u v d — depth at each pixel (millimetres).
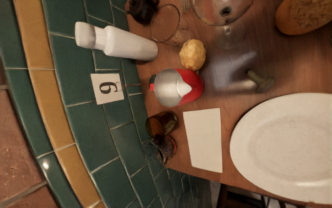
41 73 174
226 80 213
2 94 131
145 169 382
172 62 291
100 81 201
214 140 258
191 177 703
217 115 241
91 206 216
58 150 188
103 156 266
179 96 298
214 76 228
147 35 322
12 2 139
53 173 173
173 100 259
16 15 144
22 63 151
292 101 134
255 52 164
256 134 187
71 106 218
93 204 221
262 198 720
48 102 182
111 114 304
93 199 223
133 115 374
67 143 202
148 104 400
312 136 129
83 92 243
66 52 212
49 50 185
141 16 258
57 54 198
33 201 143
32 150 156
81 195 205
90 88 258
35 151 157
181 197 571
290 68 137
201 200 855
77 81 232
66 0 208
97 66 276
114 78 229
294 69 134
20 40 149
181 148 348
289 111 140
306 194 139
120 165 303
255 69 171
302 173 144
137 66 391
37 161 159
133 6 246
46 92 180
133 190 325
